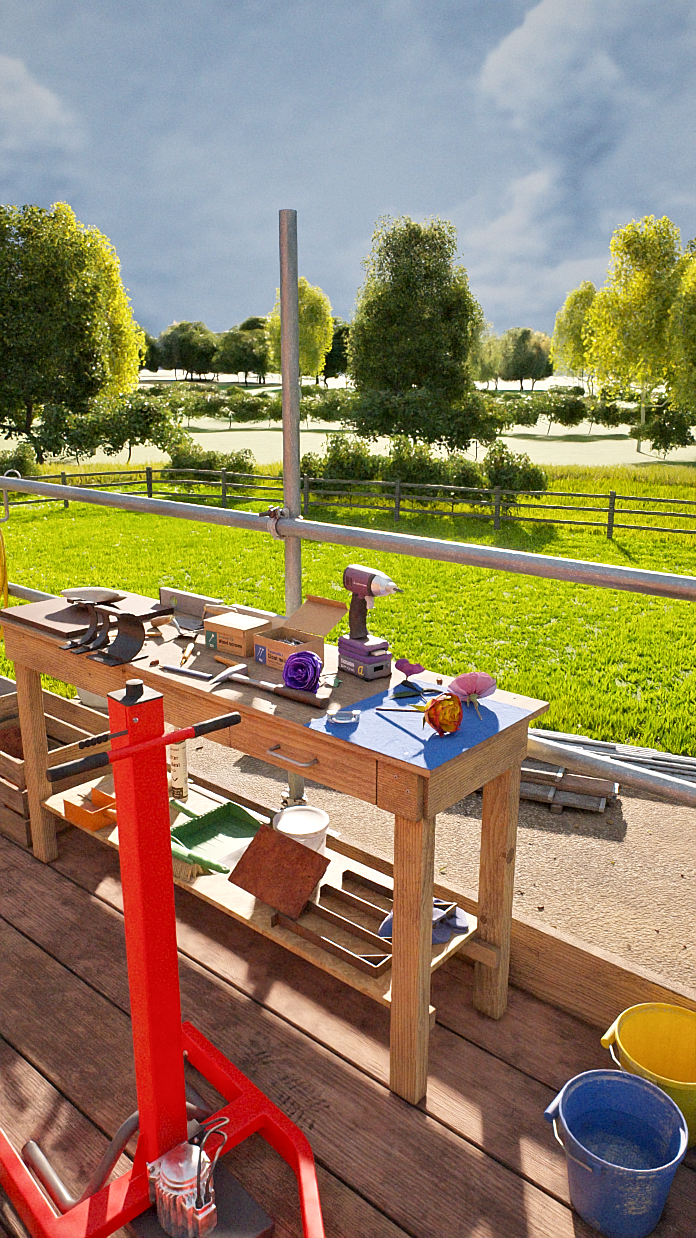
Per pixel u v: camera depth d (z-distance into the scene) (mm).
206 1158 1511
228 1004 2112
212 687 1963
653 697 11175
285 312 2279
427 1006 1785
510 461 25402
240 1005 2109
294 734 1794
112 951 2305
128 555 20059
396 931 1748
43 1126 1768
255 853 2186
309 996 2141
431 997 2141
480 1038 2009
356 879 2229
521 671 12164
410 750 1631
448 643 13485
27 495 30876
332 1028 2036
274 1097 1840
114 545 21375
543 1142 1738
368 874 2272
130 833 1372
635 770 1841
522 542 22101
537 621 14741
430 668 12310
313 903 2094
